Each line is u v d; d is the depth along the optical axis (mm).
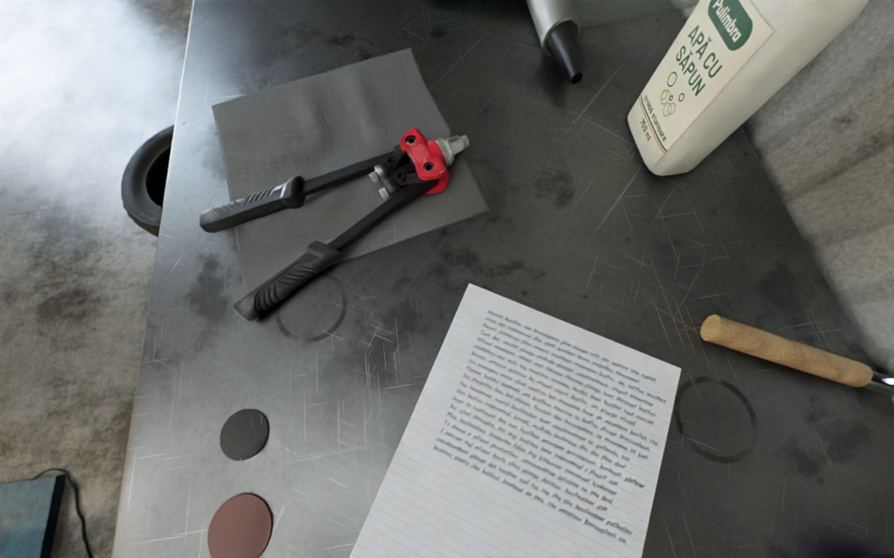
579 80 374
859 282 305
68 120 1559
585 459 269
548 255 328
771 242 327
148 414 289
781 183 359
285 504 265
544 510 259
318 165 369
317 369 298
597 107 387
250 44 435
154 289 327
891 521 251
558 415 280
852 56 287
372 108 390
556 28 377
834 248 320
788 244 326
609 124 378
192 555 255
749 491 260
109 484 1060
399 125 384
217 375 299
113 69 1660
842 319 301
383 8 451
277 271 329
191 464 276
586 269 323
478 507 260
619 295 313
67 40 1737
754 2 220
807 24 204
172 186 366
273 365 300
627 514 256
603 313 308
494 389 288
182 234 346
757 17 219
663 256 325
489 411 283
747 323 302
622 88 395
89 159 1482
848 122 295
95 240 1348
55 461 1086
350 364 299
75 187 1435
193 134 389
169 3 1812
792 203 351
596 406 282
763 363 290
